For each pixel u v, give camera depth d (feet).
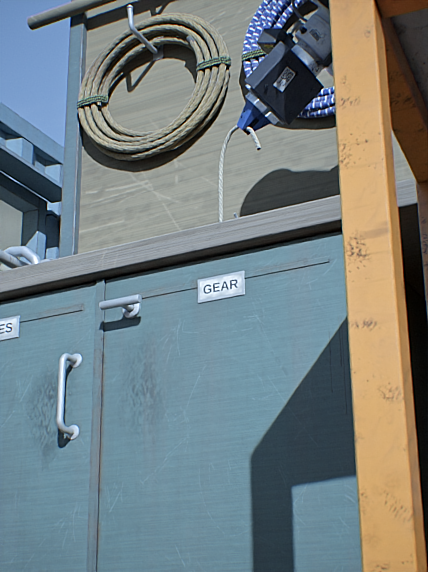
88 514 4.717
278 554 4.224
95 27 7.855
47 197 14.375
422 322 5.340
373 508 2.372
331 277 4.508
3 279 5.349
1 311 5.383
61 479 4.864
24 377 5.168
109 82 7.473
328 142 6.514
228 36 7.188
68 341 5.104
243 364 4.584
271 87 5.488
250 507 4.350
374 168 2.658
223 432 4.525
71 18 7.928
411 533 2.320
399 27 3.183
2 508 4.978
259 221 4.695
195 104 6.967
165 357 4.796
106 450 4.793
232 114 6.955
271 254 4.693
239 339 4.634
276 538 4.250
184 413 4.652
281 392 4.450
